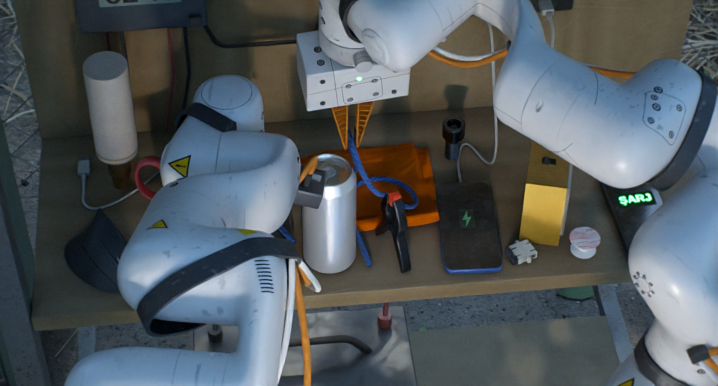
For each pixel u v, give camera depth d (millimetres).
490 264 1821
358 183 1916
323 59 1570
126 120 1823
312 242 1781
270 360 1214
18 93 3138
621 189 1910
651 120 1298
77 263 1817
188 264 1236
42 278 1817
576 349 2488
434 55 1516
